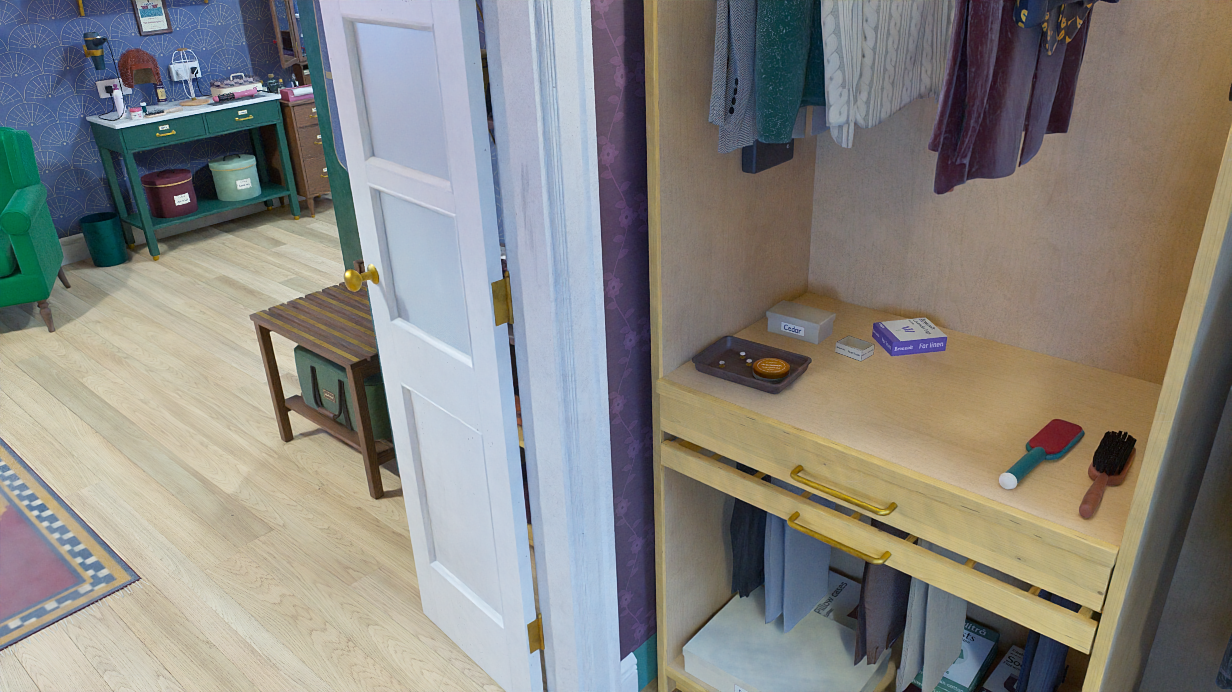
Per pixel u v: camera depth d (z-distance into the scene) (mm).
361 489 3128
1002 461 1535
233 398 3763
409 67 1682
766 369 1815
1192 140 1568
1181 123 1570
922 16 1557
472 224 1669
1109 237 1714
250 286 4904
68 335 4414
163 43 5425
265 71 5932
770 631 2203
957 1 1253
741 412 1717
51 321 4435
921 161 1910
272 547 2860
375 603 2608
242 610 2604
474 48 1522
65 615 2608
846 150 2018
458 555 2239
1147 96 1590
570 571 1914
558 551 1917
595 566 1937
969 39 1241
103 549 2877
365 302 3270
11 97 4930
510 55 1481
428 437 2143
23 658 2468
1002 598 1480
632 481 1992
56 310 4709
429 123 1694
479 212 1638
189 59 5560
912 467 1530
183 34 5495
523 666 2150
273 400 3359
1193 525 1799
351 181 1992
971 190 1860
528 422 1841
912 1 1514
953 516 1488
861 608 1932
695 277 1849
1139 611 1559
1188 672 1914
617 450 1917
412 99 1712
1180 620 1885
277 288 4861
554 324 1663
